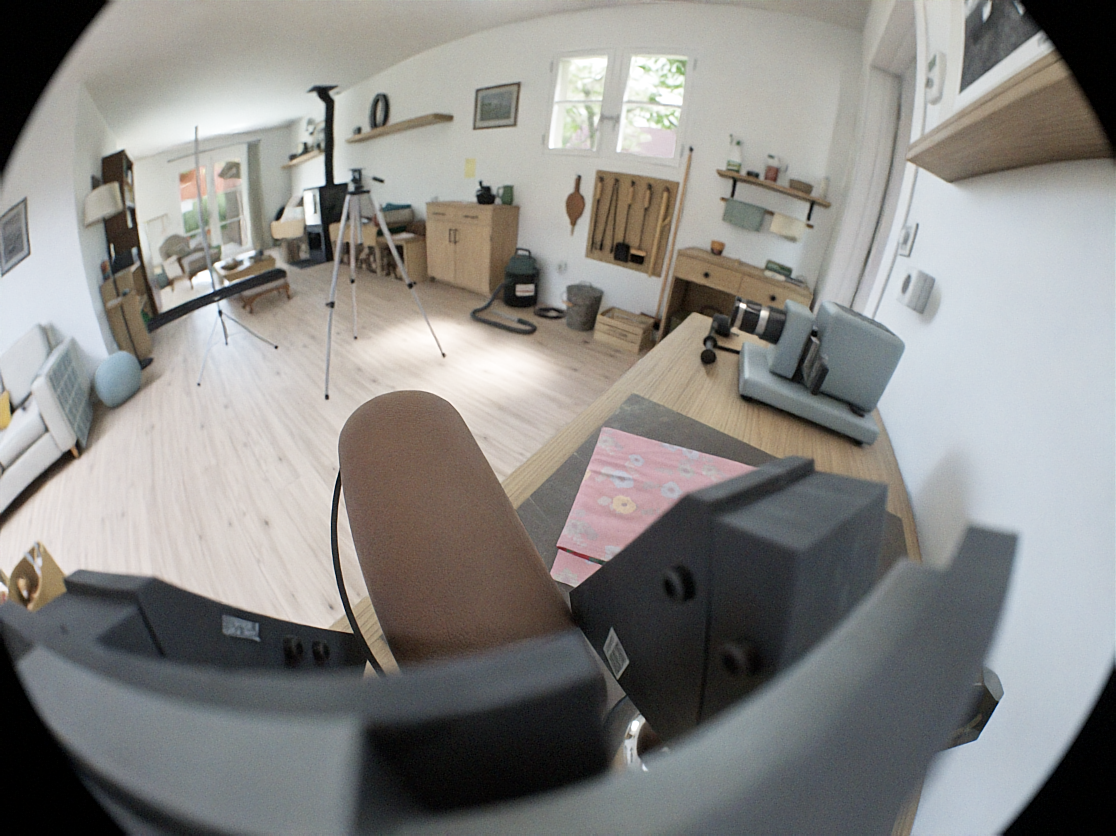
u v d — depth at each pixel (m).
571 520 0.247
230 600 0.686
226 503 0.955
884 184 1.005
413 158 3.060
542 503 0.264
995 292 0.194
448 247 2.875
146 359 1.606
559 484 0.282
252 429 1.302
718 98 1.534
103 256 1.074
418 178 3.150
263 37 1.070
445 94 2.484
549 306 2.929
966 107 0.115
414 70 2.491
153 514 0.777
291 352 1.916
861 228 1.168
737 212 1.782
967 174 0.217
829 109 1.199
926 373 0.355
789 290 1.576
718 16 1.198
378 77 2.751
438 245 2.934
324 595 0.813
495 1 1.452
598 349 2.328
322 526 1.002
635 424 0.360
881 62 0.640
